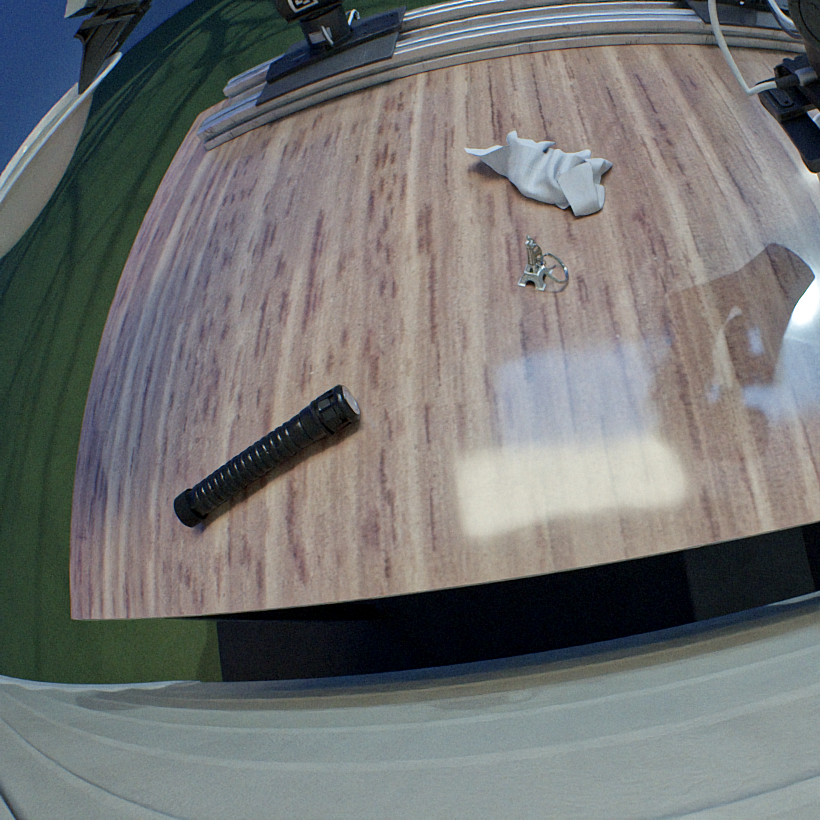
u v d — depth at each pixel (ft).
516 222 1.310
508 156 1.287
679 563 3.616
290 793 0.590
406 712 1.335
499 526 1.076
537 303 1.231
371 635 3.437
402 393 1.161
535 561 1.056
